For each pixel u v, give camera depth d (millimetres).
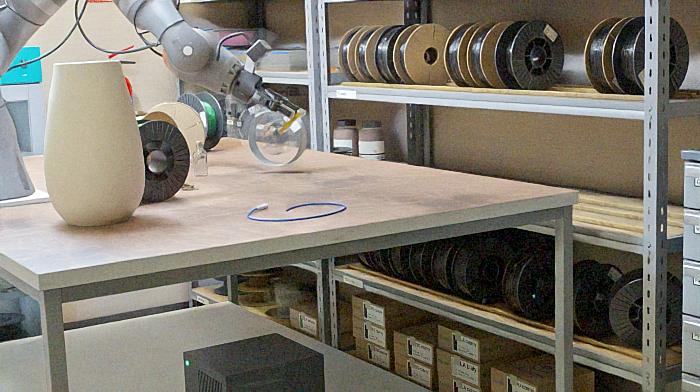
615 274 2850
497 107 2921
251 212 2405
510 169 3586
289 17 4722
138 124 2628
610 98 2636
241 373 2909
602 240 2644
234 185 2857
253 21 4918
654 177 2479
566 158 3354
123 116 2309
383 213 2353
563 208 2555
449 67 3137
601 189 3242
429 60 3396
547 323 2997
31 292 1964
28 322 4330
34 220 2426
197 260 2040
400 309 3636
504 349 3252
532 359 3233
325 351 3518
